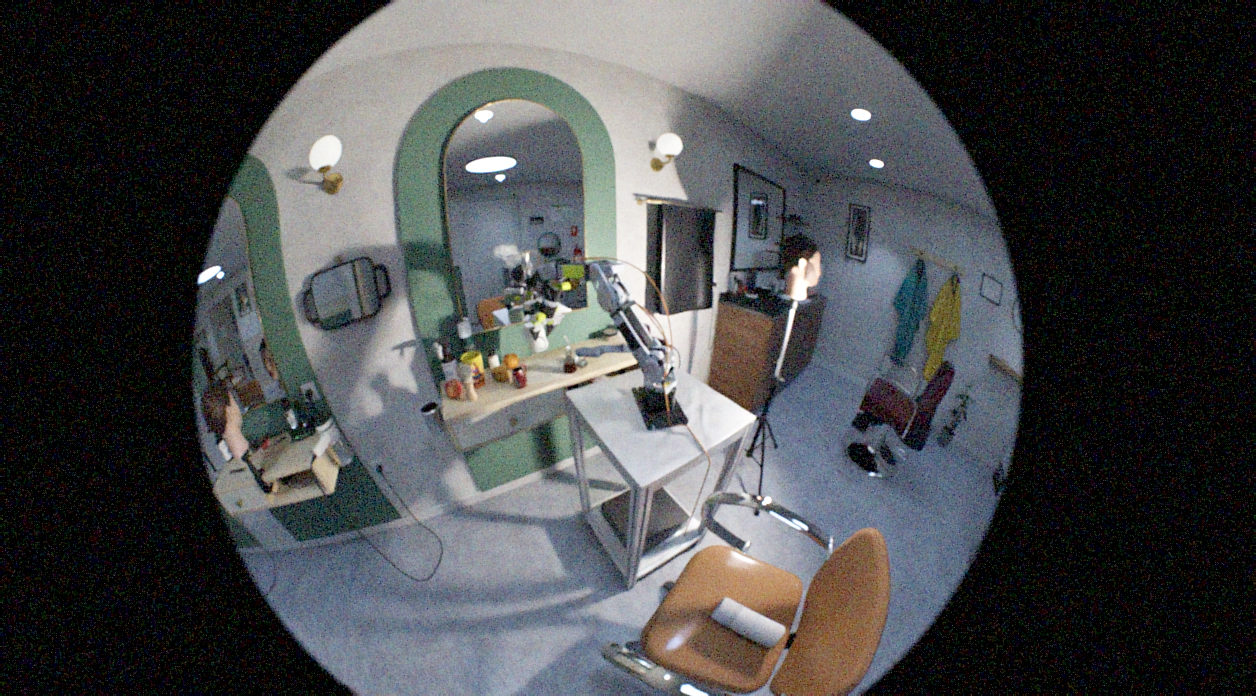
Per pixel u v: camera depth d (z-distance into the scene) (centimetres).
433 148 66.1
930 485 92.1
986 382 74.6
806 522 58.2
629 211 124.2
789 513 61.1
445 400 91.0
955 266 93.6
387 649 45.2
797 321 186.6
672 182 130.1
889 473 118.3
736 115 128.2
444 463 118.6
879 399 123.2
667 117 110.4
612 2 36.9
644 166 117.5
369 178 58.1
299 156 32.8
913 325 151.9
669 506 112.0
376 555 89.6
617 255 130.8
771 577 59.0
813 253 88.4
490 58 57.3
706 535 118.3
